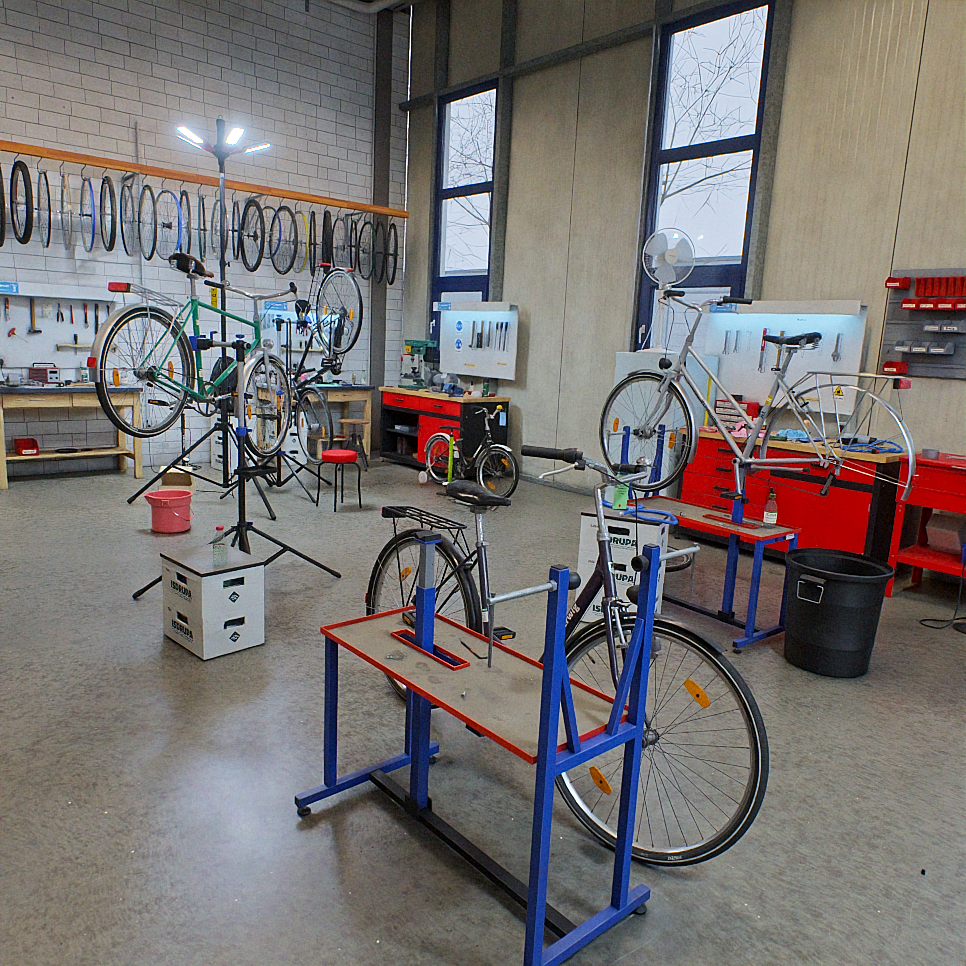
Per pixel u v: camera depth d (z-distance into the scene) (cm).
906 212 517.1
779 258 586.4
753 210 584.1
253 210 811.9
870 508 481.0
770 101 566.7
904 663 372.8
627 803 187.5
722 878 215.1
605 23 689.0
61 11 670.1
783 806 250.6
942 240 502.4
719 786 260.4
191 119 755.9
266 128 806.2
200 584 331.8
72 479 705.8
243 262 796.3
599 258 717.2
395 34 886.1
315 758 265.6
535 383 794.4
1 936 182.8
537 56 753.2
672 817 241.9
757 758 202.2
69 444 733.4
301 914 194.4
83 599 405.4
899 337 524.1
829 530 501.8
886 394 536.7
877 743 294.4
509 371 798.0
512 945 187.7
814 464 501.4
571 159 732.2
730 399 395.5
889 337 528.9
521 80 772.1
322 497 680.7
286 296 852.8
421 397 814.5
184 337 408.3
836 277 555.5
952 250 498.4
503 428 805.7
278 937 186.7
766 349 583.2
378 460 892.5
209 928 188.4
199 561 346.5
